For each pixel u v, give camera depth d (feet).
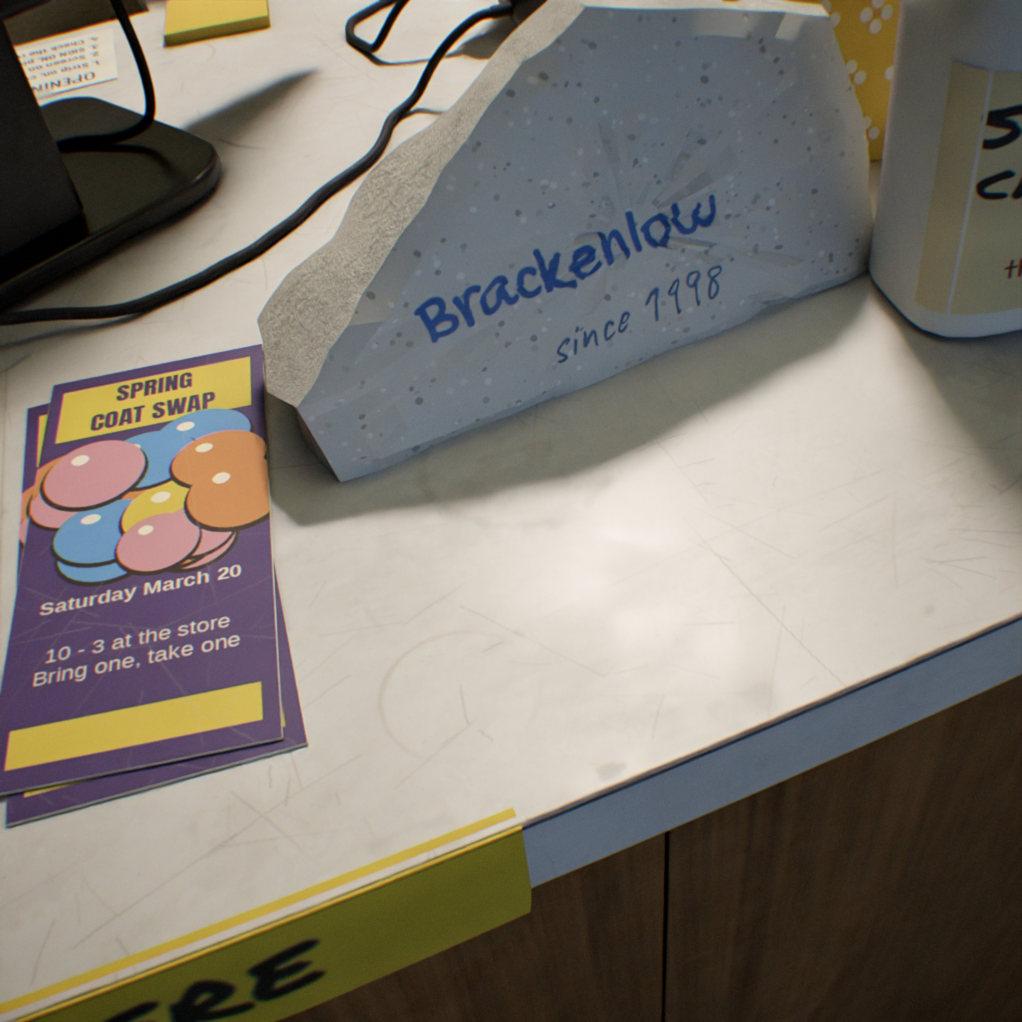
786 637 1.180
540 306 1.431
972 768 1.634
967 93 1.277
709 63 1.411
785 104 1.482
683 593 1.237
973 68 1.254
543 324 1.443
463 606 1.252
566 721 1.130
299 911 1.007
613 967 1.589
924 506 1.298
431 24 2.518
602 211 1.418
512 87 1.326
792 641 1.176
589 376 1.503
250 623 1.251
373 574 1.299
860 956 1.984
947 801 1.677
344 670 1.202
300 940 1.033
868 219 1.614
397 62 2.373
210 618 1.262
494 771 1.096
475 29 2.471
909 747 1.501
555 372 1.474
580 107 1.360
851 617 1.191
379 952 1.104
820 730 1.159
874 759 1.482
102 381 1.612
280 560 1.329
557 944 1.471
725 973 1.774
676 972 1.692
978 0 1.215
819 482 1.342
